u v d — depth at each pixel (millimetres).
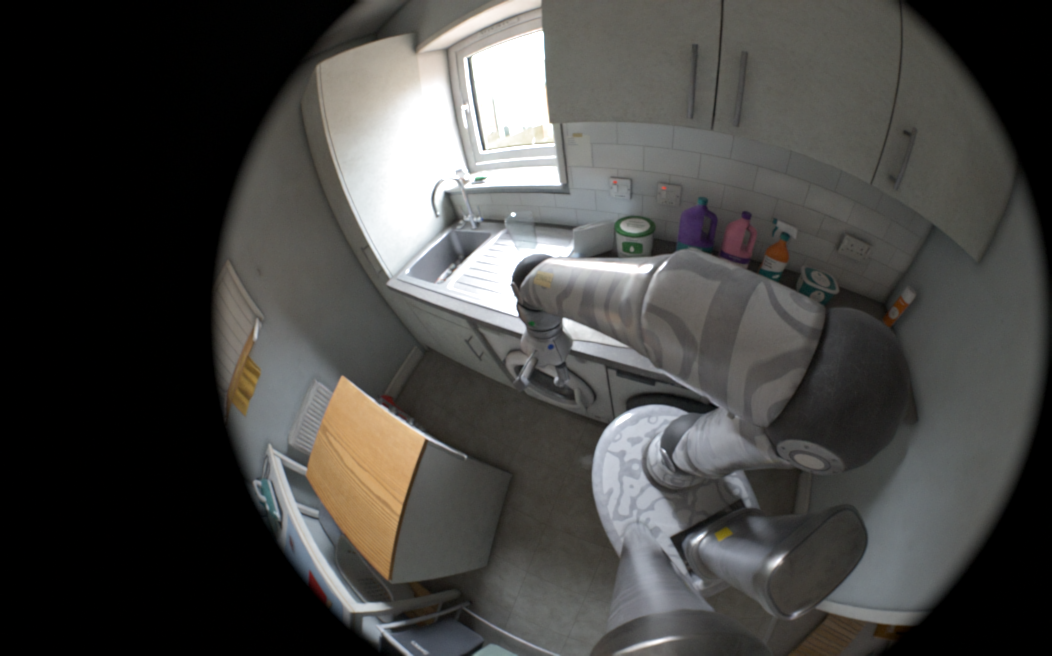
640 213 1011
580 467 1284
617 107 461
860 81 218
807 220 788
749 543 224
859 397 78
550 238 1088
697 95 397
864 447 75
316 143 329
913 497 350
